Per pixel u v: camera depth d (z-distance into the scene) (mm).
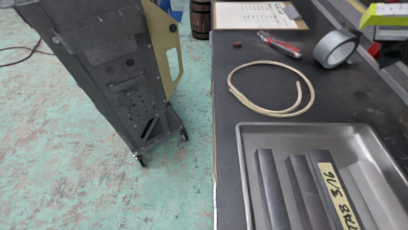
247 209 235
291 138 327
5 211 1067
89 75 651
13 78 1833
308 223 229
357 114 362
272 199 242
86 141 1352
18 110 1561
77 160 1258
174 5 2879
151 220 1020
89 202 1087
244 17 633
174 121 1300
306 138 327
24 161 1263
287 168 288
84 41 519
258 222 247
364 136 315
